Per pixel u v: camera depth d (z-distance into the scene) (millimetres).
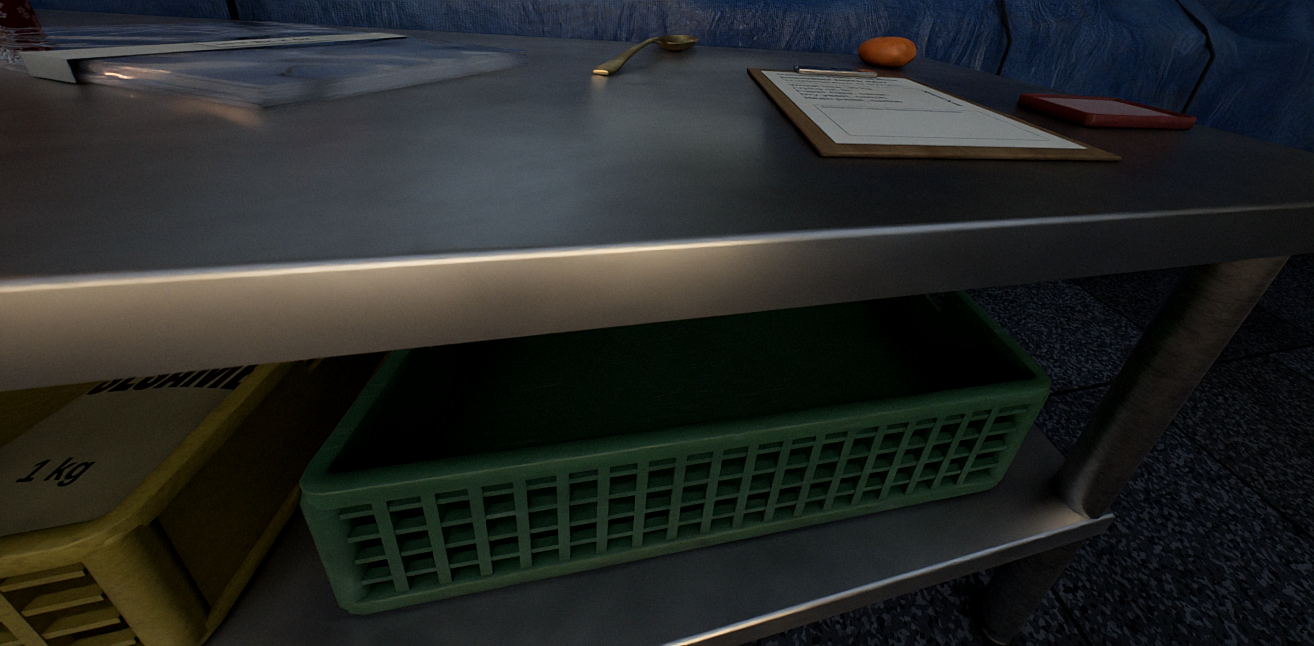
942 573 334
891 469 343
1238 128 1137
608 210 139
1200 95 1035
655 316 133
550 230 125
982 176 198
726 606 300
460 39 472
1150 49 949
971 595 495
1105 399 358
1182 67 997
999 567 451
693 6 688
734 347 514
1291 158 276
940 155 215
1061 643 463
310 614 280
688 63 443
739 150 204
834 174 185
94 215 114
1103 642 466
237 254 104
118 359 101
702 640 284
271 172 145
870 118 270
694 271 130
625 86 316
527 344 493
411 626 278
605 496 285
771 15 726
